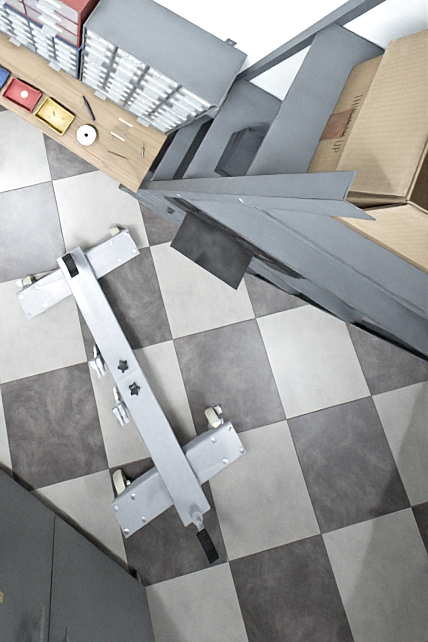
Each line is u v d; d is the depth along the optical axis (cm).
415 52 48.9
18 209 205.6
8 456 177.6
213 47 91.0
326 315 194.2
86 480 175.6
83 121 137.7
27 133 216.2
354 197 46.4
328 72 63.7
